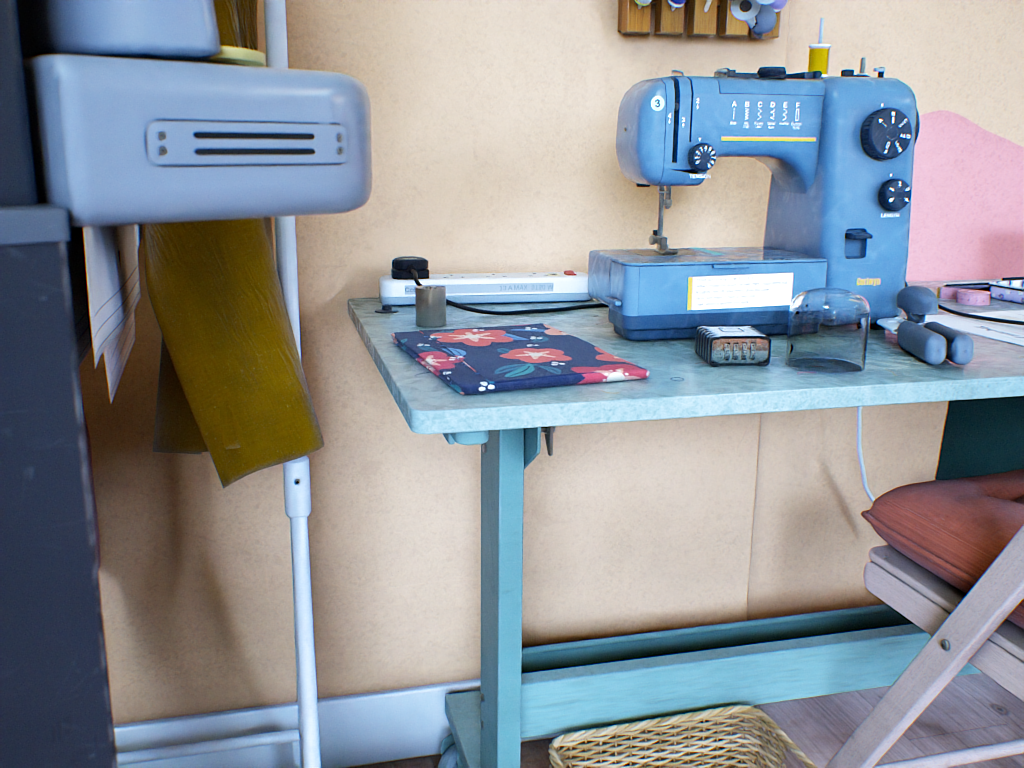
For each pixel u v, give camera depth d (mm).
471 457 1469
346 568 1461
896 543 1187
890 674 1418
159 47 510
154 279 993
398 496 1455
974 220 1646
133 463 1348
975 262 1665
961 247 1652
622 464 1534
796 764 1541
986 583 997
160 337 1318
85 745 504
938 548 1112
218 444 1051
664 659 1337
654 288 1050
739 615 1655
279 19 1023
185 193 489
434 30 1313
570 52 1364
